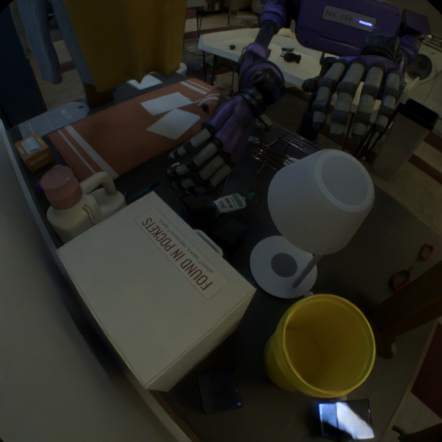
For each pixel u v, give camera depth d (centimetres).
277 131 109.7
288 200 42.2
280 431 44.3
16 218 45.7
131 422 28.9
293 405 47.6
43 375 17.6
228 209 79.4
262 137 105.7
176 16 65.8
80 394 21.8
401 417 112.9
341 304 43.4
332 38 107.0
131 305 34.7
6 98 195.5
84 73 74.2
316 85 42.2
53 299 37.8
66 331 33.0
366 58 39.5
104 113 111.5
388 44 49.3
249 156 96.9
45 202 76.9
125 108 114.7
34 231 59.1
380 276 68.2
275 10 100.7
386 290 65.5
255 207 81.1
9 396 11.7
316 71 189.9
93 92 109.5
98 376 31.9
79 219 48.9
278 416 46.2
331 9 96.1
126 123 106.4
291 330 57.7
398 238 77.4
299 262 67.9
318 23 103.5
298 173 40.9
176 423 44.5
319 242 42.2
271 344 47.1
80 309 55.2
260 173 91.2
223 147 59.0
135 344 31.5
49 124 105.3
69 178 44.1
